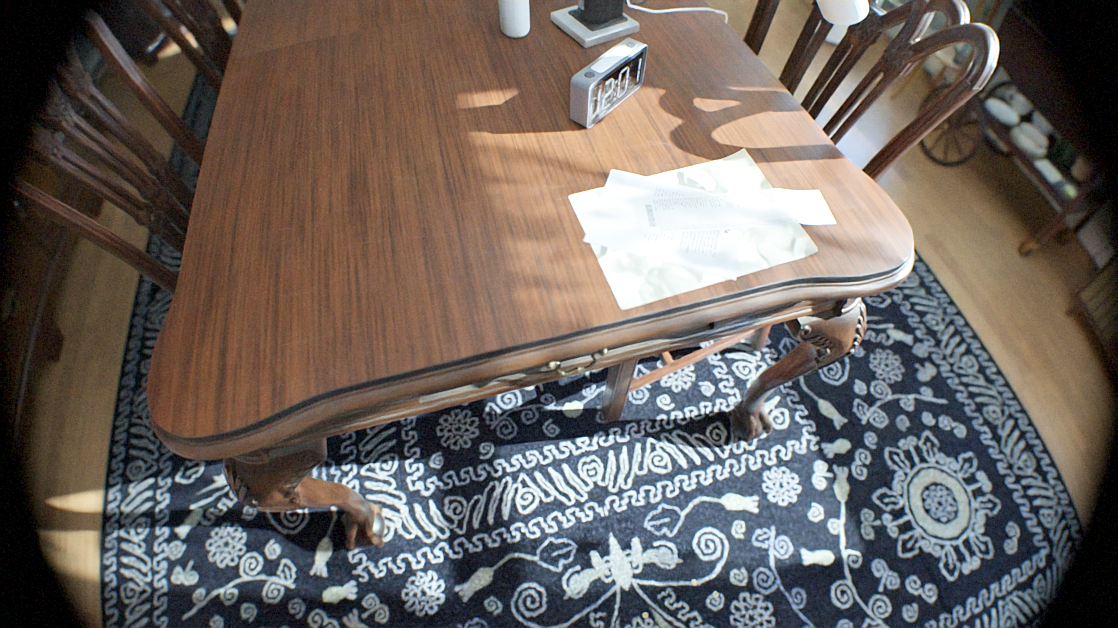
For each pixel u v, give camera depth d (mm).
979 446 1298
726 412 1362
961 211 1789
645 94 854
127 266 1636
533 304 624
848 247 676
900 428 1332
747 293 644
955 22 667
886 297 1566
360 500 1045
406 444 1312
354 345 593
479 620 1096
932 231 1729
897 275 676
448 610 1106
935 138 2021
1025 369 1430
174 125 1011
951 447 1299
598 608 1111
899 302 1556
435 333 602
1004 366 1436
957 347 1468
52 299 1443
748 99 851
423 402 687
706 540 1188
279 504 738
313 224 695
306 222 697
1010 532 1167
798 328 790
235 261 660
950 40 673
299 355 585
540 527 1205
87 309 1539
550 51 925
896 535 1182
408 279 644
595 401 1378
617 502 1237
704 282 642
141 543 1152
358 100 848
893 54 770
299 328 605
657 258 662
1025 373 1422
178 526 1181
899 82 2243
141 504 1205
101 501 1205
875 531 1189
